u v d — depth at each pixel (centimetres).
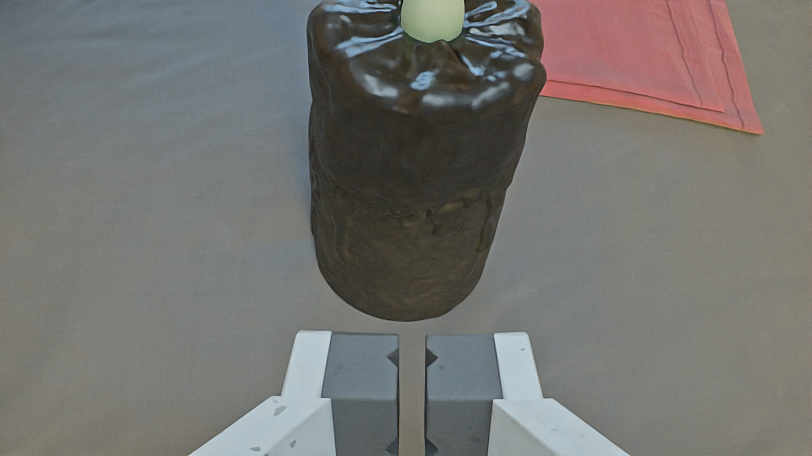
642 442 20.3
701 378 21.6
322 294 22.1
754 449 20.3
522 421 8.0
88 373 19.7
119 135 24.9
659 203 25.5
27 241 21.9
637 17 31.1
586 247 24.1
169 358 20.3
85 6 28.9
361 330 21.6
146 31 28.2
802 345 22.6
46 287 21.1
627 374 21.5
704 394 21.3
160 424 19.1
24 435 18.2
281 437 7.6
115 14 28.7
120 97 25.9
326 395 8.5
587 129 27.2
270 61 27.6
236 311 21.5
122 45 27.6
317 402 8.3
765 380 21.8
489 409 8.5
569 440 7.6
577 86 27.6
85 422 18.8
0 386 18.9
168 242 22.6
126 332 20.6
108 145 24.6
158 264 22.1
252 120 25.8
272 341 21.1
